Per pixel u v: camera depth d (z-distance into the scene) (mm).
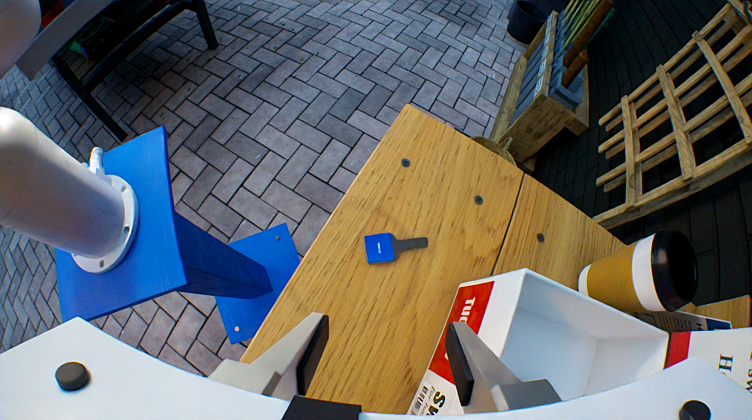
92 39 816
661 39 549
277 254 1041
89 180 194
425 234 224
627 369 149
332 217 218
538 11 1768
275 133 1255
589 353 196
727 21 230
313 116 1318
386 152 247
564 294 137
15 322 590
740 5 161
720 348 82
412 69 1540
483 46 1758
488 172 256
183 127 1197
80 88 739
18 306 635
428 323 197
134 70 1295
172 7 1098
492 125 1469
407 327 194
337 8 1697
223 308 927
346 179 1219
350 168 1240
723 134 284
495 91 1586
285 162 1208
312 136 1275
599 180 589
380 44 1595
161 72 1310
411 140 256
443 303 204
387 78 1483
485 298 157
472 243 226
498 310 137
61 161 152
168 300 903
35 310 676
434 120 269
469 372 64
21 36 62
